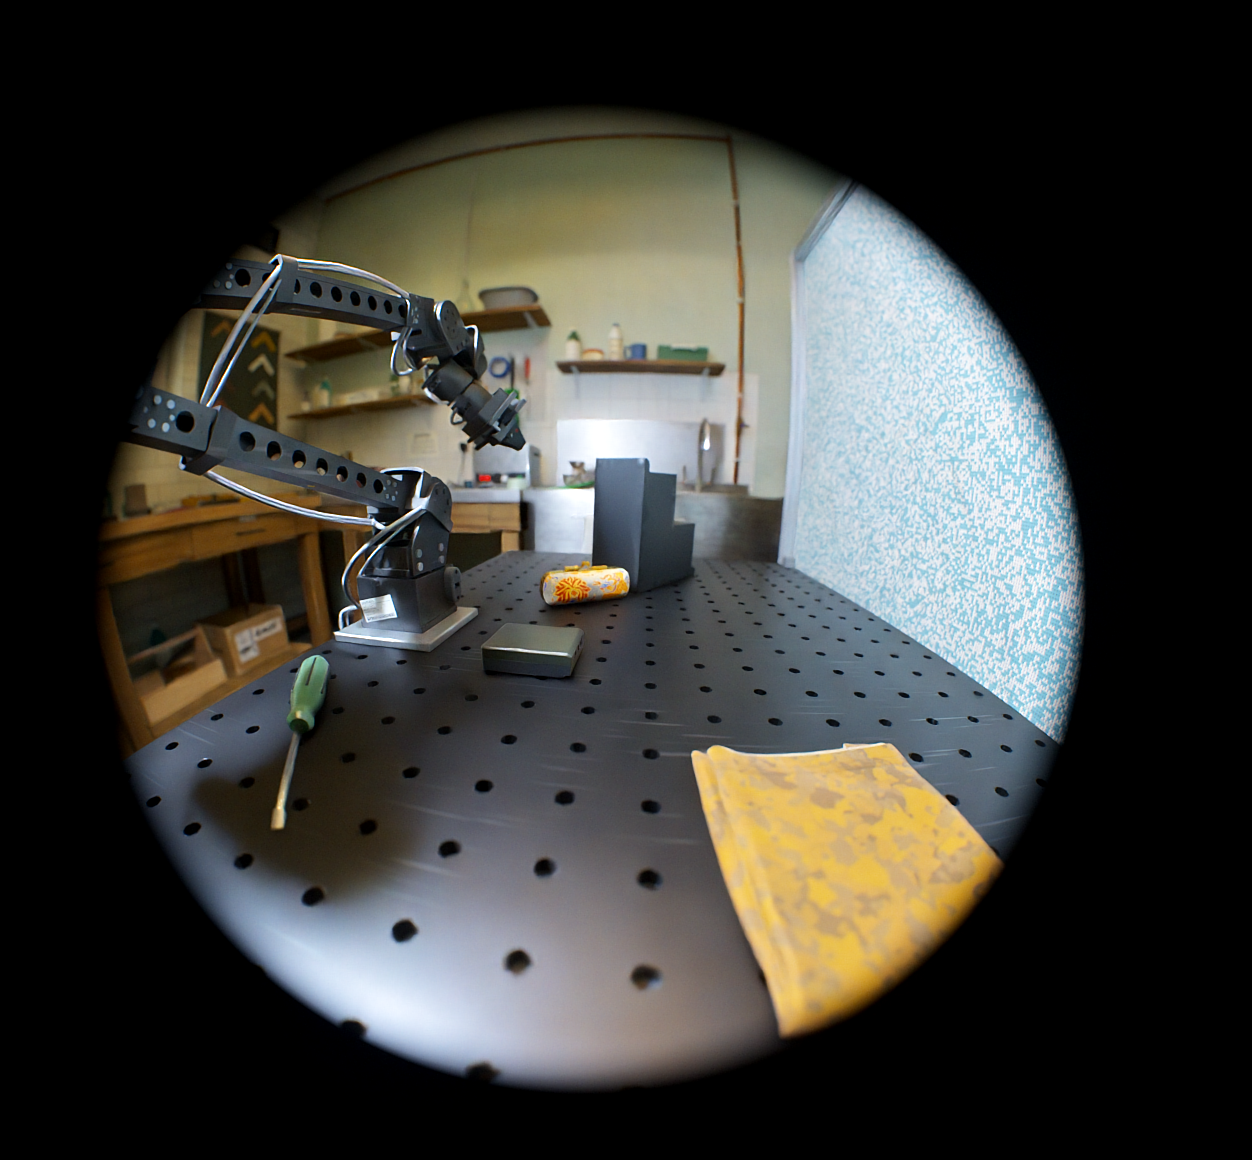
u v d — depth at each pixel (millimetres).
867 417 603
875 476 592
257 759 228
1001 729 256
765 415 1816
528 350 1858
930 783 214
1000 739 243
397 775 235
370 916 139
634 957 132
